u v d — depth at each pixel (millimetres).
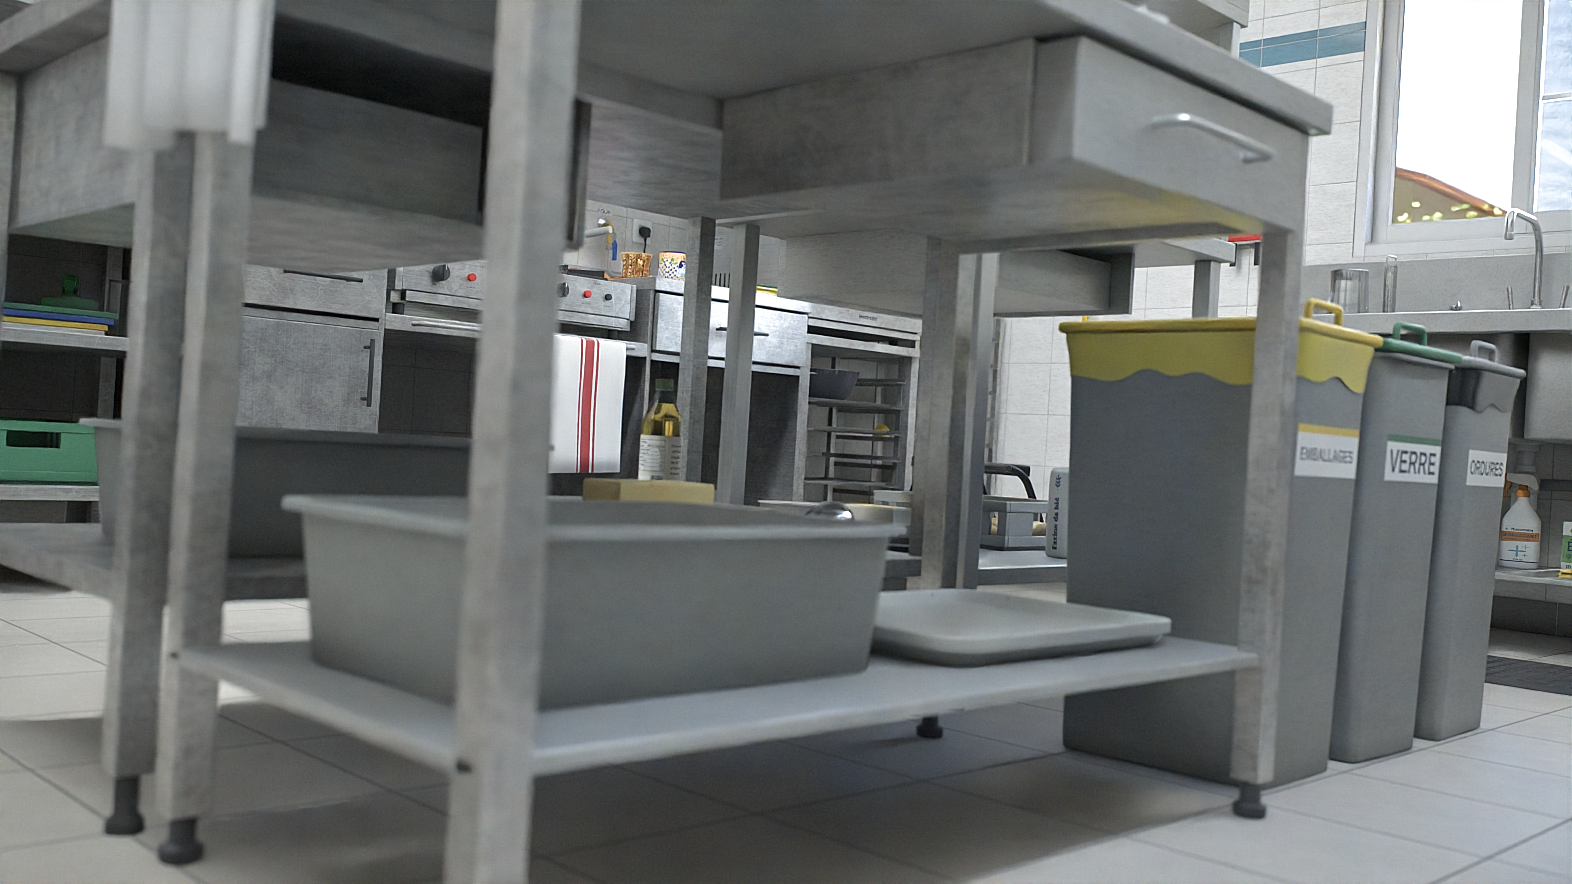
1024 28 1393
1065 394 5350
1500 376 2374
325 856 1370
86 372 3730
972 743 2087
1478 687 2443
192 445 1309
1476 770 2110
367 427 3486
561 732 1050
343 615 1231
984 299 2339
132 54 1257
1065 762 1994
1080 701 2075
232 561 1588
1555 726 2541
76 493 3090
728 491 2751
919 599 1922
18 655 2336
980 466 2349
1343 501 1998
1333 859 1574
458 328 3622
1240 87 1586
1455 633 2333
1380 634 2125
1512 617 4177
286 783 1631
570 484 4371
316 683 1184
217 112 1129
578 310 3979
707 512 1618
